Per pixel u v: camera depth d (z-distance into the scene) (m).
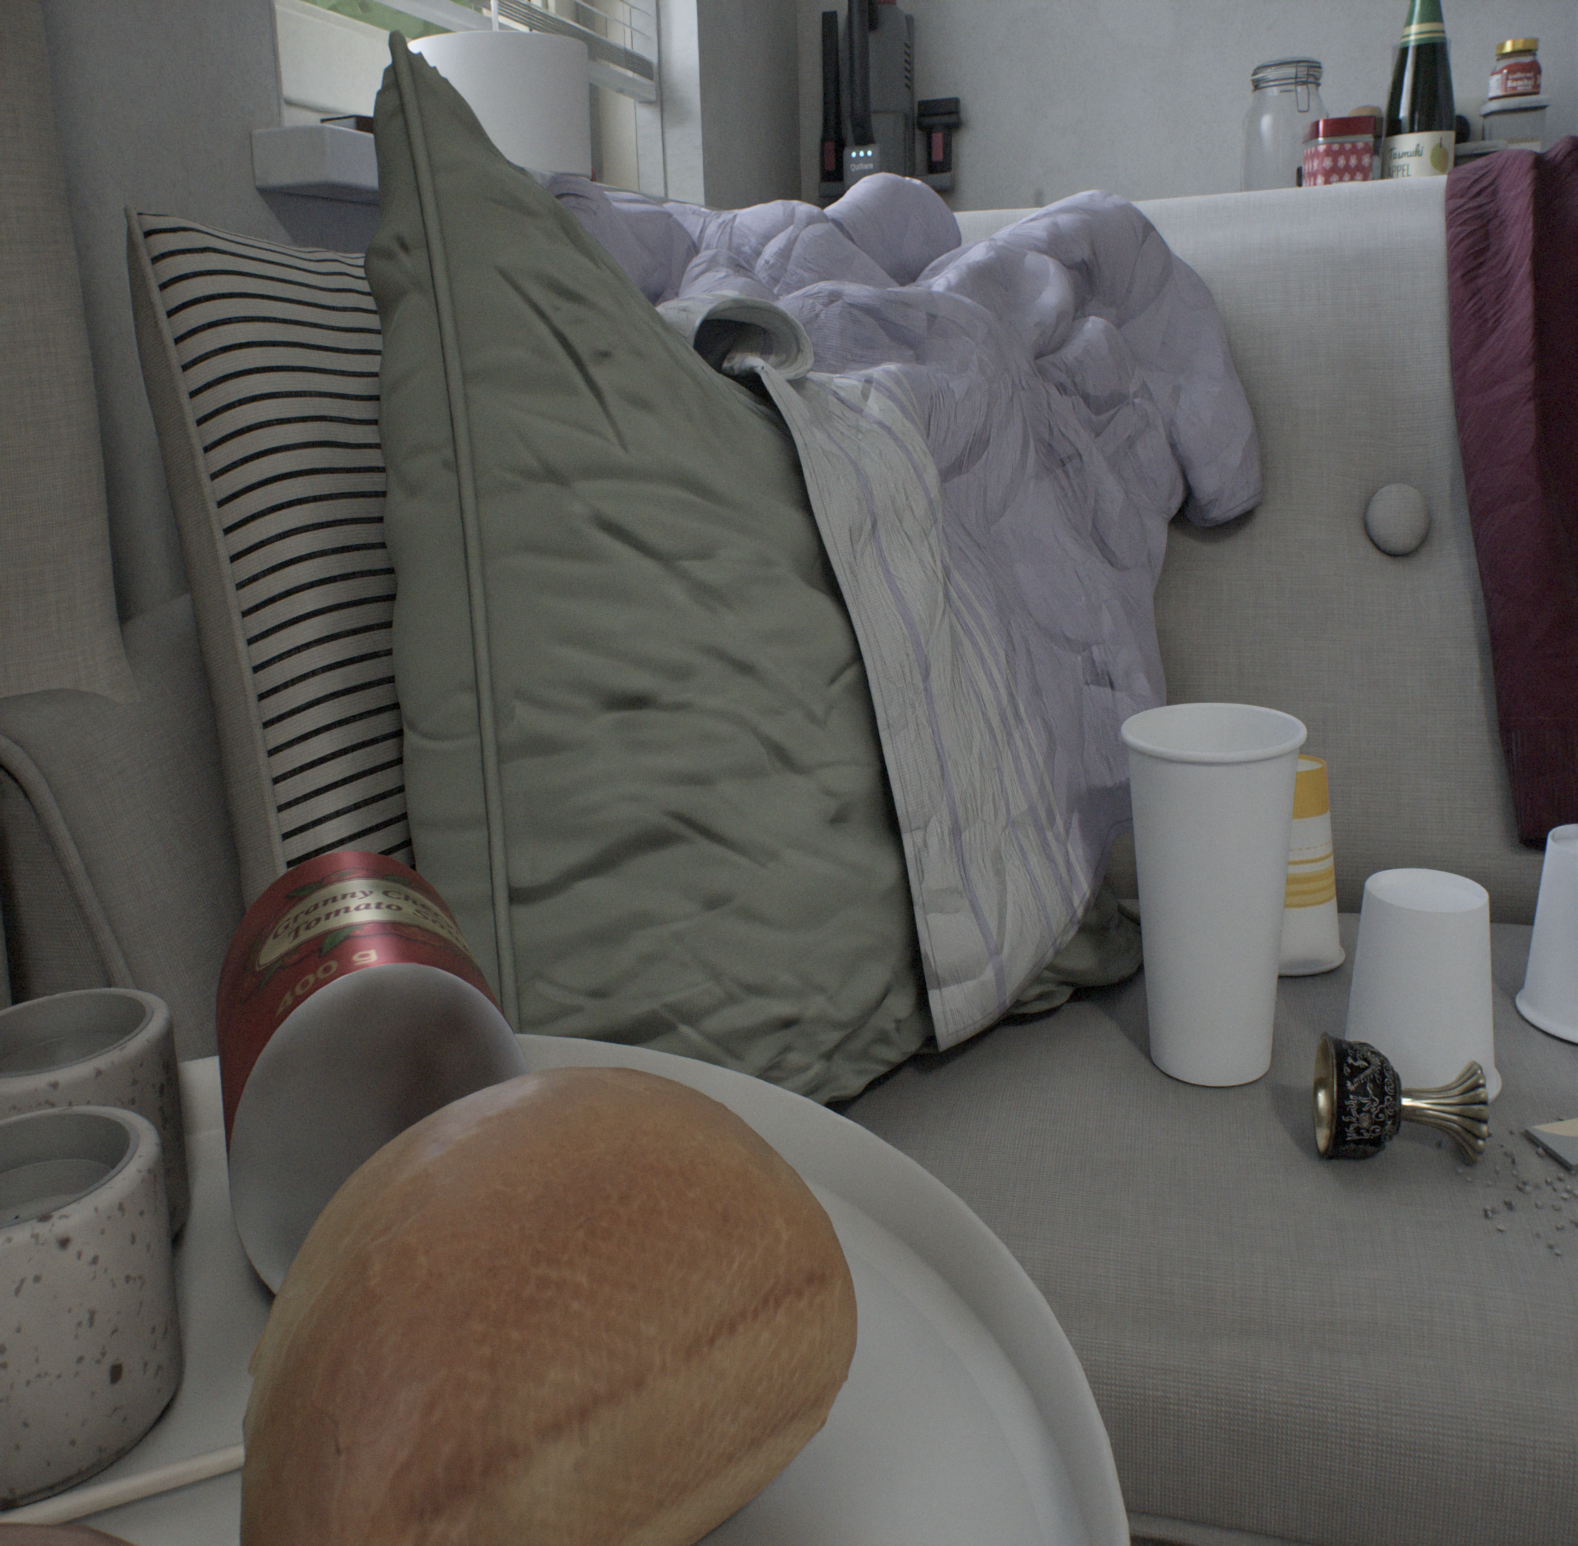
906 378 0.830
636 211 1.062
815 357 0.914
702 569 0.687
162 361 0.769
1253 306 1.133
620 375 0.690
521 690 0.696
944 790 0.744
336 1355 0.276
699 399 0.703
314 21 1.369
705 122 1.989
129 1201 0.398
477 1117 0.314
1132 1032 0.818
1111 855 1.053
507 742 0.700
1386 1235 0.645
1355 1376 0.607
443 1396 0.274
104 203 0.890
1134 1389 0.627
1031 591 0.866
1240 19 2.285
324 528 0.771
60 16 0.856
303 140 1.014
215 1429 0.414
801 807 0.700
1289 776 0.732
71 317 0.715
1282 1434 0.613
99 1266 0.391
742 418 0.729
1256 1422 0.615
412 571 0.719
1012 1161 0.708
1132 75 2.335
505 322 0.692
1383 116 2.183
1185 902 0.741
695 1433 0.321
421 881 0.535
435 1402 0.273
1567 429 1.045
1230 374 1.071
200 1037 0.760
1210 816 0.725
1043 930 0.789
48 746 0.698
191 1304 0.469
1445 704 1.024
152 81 0.930
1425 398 1.090
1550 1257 0.628
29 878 0.711
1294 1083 0.758
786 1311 0.342
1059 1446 0.380
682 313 0.874
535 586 0.692
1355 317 1.114
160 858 0.745
